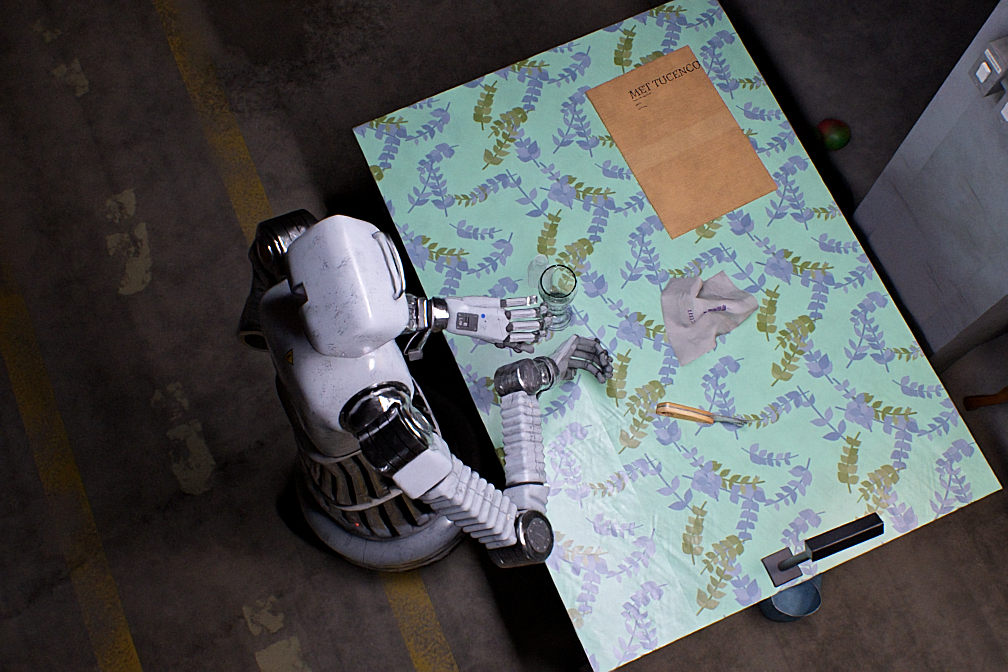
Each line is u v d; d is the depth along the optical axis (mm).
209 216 3147
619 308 2286
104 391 2998
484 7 3336
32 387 3005
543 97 2437
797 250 2317
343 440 1854
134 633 2805
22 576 2853
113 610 2822
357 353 1574
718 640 2771
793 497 2162
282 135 3220
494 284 2308
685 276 2304
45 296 3084
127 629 2807
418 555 2629
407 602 2814
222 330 3044
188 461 2935
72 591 2839
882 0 3315
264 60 3294
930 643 2758
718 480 2175
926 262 2362
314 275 1538
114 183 3184
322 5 3349
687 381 2237
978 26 3282
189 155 3207
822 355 2247
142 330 3048
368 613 2808
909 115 3198
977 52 1905
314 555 2854
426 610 2806
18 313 3070
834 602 2793
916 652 2752
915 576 2808
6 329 3056
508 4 3337
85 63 3305
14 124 3249
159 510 2898
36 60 3312
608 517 2158
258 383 2996
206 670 2774
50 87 3283
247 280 3086
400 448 1674
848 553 2128
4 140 3233
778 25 3297
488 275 2314
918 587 2800
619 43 2474
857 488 2165
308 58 3293
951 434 2193
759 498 2163
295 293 1583
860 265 2304
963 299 2278
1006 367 2967
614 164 2385
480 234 2342
